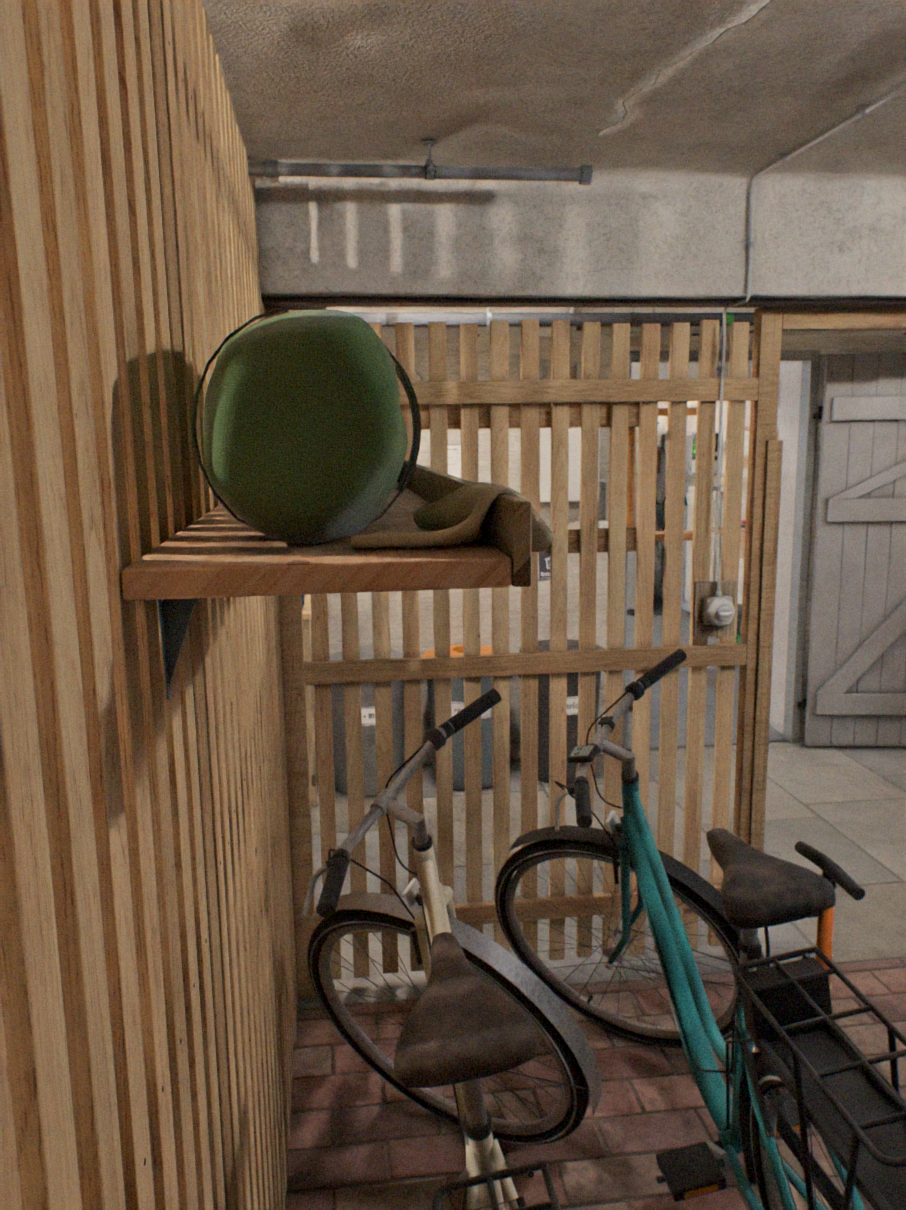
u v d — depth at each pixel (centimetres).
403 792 440.6
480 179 211.2
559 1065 193.6
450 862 282.2
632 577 863.7
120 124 71.4
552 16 146.5
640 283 242.0
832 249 247.5
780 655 518.2
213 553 72.5
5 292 46.1
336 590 66.6
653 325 261.8
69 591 52.6
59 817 51.0
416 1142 223.7
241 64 164.3
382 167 207.2
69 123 59.8
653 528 272.0
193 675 98.9
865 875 353.2
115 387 66.1
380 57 161.6
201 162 121.0
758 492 271.2
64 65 59.2
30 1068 44.2
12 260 45.9
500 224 235.6
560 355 260.0
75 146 60.0
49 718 50.0
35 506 48.0
